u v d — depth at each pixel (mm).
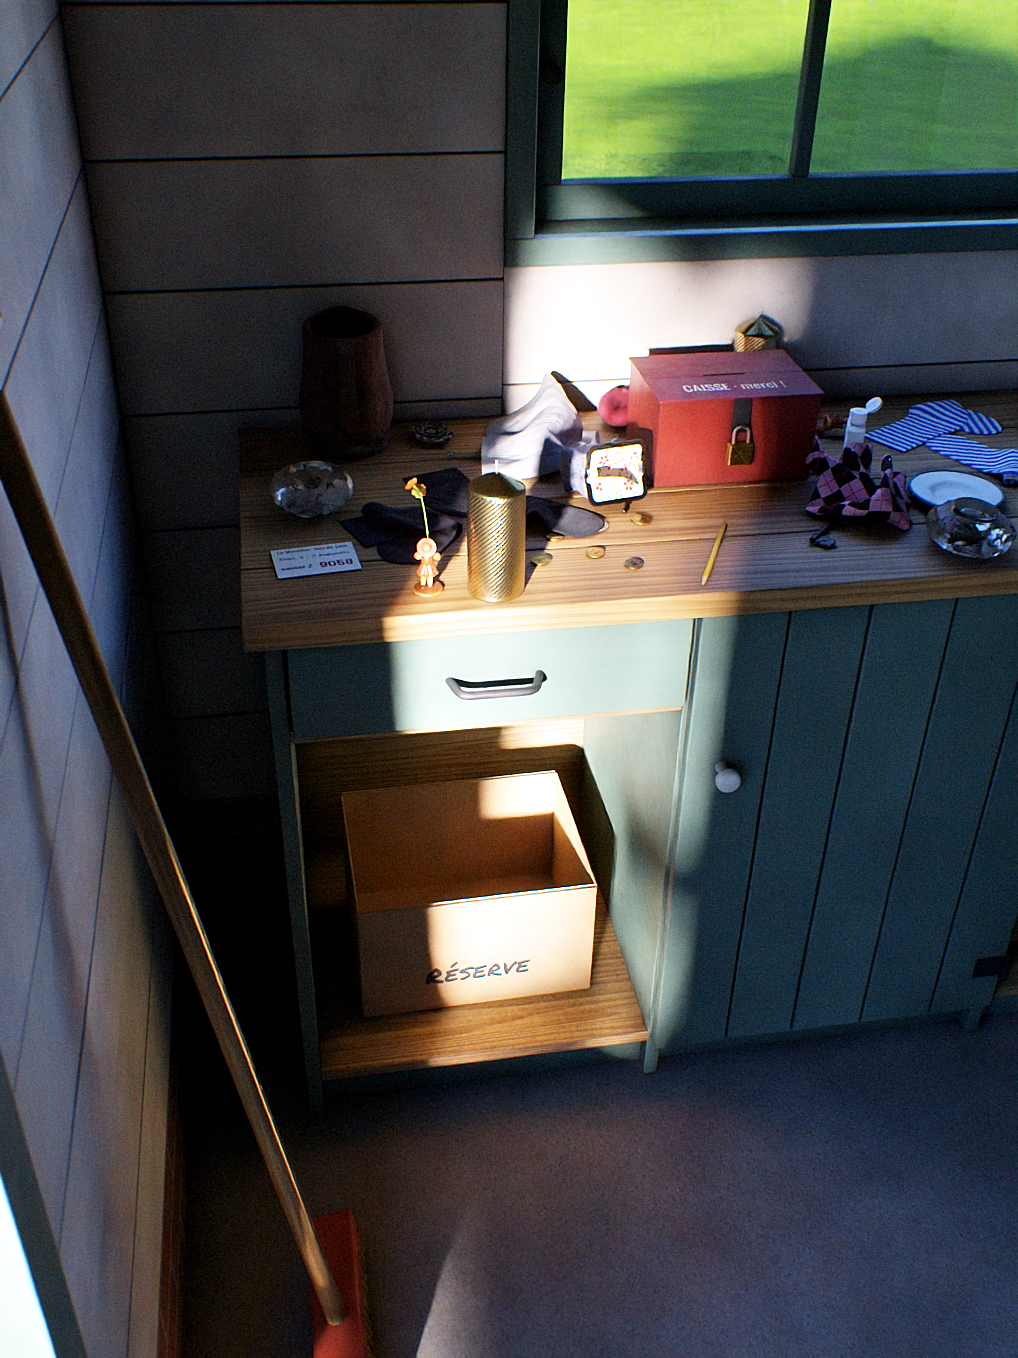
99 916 1375
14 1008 973
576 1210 1929
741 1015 2065
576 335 1986
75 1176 1139
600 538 1707
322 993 2135
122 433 1935
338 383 1823
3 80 1228
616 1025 2090
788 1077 2133
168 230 1807
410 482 1544
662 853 1904
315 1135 2028
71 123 1668
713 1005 2040
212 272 1847
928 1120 2069
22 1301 938
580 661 1648
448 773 2376
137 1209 1466
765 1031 2096
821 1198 1952
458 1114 2064
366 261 1875
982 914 2031
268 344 1915
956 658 1748
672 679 1687
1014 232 2000
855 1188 1967
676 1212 1929
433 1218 1914
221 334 1895
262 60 1712
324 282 1881
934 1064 2159
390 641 1586
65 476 1398
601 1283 1836
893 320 2059
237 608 2140
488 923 2023
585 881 2094
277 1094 2089
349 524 1722
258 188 1797
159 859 1235
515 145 1810
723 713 1732
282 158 1783
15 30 1314
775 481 1855
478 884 2344
